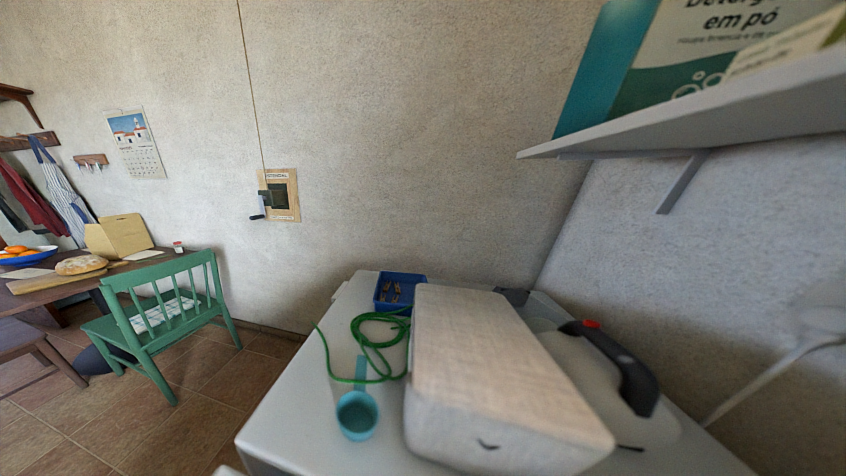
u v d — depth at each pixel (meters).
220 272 1.317
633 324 0.429
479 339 0.265
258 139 0.871
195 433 0.849
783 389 0.256
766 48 0.192
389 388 0.326
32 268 1.012
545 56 0.537
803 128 0.233
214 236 1.197
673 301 0.371
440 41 0.585
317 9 0.639
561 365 0.284
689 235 0.363
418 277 0.653
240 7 0.698
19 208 1.517
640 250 0.436
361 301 0.571
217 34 0.754
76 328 1.479
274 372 1.125
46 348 0.909
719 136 0.271
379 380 0.309
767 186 0.289
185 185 1.104
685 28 0.260
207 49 0.786
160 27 0.806
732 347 0.299
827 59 0.121
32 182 1.565
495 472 0.216
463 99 0.621
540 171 0.635
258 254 1.148
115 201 1.347
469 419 0.185
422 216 0.796
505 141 0.631
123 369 1.147
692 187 0.368
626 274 0.457
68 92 1.087
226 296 1.403
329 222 0.930
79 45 0.950
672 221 0.390
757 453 0.267
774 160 0.287
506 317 0.309
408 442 0.243
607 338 0.266
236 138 0.901
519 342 0.260
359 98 0.701
